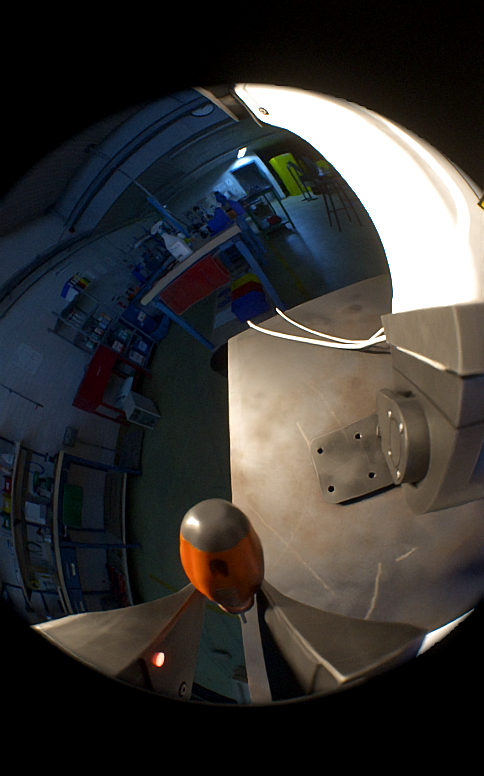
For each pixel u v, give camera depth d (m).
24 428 1.025
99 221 1.723
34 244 0.906
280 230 2.486
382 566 0.087
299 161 2.917
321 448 0.169
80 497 0.958
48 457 1.128
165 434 1.680
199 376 1.736
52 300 1.479
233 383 0.287
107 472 1.780
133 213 2.813
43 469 1.104
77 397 1.466
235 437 0.243
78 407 1.655
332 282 1.301
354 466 0.143
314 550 0.132
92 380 1.603
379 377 0.168
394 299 0.053
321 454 0.165
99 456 1.806
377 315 0.192
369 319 0.198
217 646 0.445
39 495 0.878
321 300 0.257
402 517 0.101
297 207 2.913
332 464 0.155
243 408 0.256
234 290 1.355
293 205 3.180
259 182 4.794
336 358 0.207
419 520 0.089
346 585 0.094
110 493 1.502
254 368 0.275
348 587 0.092
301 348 0.242
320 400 0.199
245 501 0.196
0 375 0.801
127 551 1.336
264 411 0.235
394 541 0.094
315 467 0.163
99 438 1.889
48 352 1.448
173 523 1.189
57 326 1.452
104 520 1.410
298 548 0.141
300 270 1.608
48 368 1.435
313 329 0.244
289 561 0.137
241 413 0.254
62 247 1.346
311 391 0.210
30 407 1.147
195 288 0.804
